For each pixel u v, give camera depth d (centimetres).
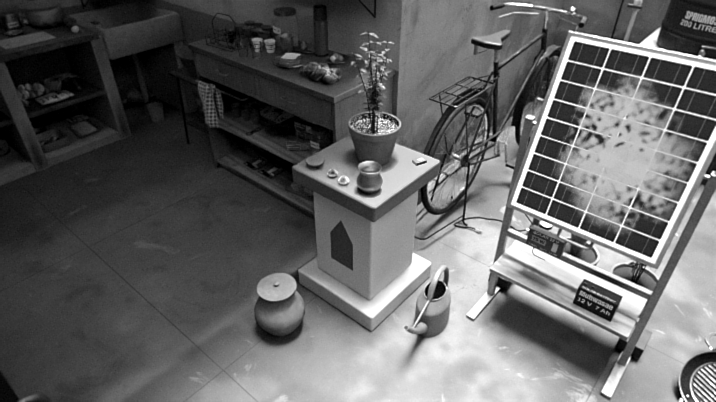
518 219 294.1
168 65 396.6
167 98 423.4
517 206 194.5
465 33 295.4
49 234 282.9
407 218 224.5
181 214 298.2
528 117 187.1
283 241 277.8
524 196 192.2
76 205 305.8
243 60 268.4
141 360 213.5
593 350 217.6
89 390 201.7
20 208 303.2
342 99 235.5
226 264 262.5
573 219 182.2
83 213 299.1
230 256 267.6
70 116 391.6
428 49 270.9
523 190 192.2
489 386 203.1
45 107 329.8
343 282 235.5
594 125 173.5
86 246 274.4
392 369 209.7
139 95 428.8
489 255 268.2
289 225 289.5
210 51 280.2
